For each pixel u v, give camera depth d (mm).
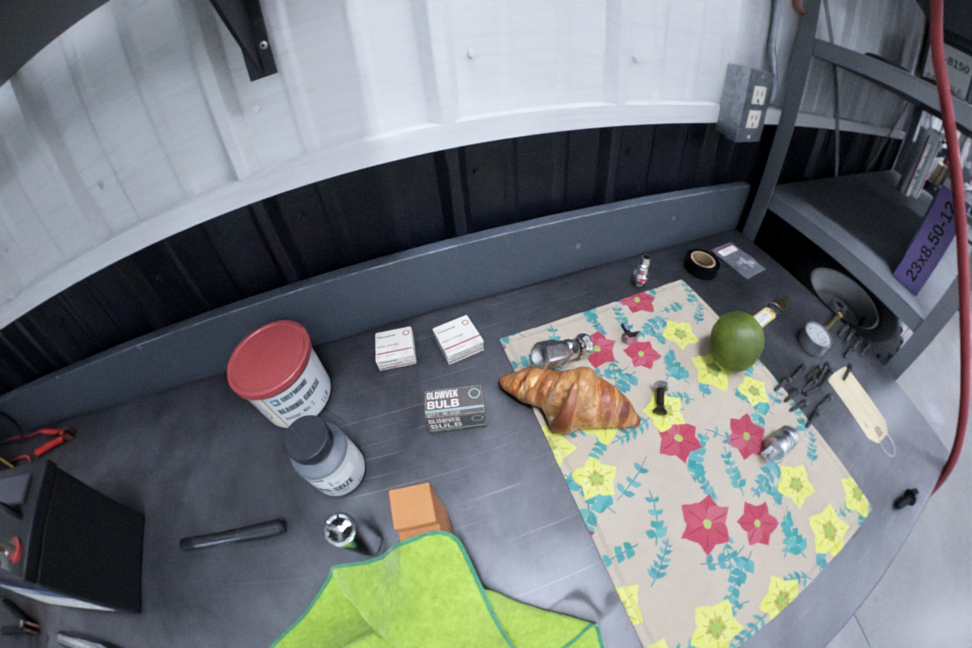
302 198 372
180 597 224
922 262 294
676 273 518
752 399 346
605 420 329
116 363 362
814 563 200
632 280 514
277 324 387
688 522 268
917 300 312
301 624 222
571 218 465
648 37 348
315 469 280
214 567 255
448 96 332
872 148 629
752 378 366
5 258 220
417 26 284
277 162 334
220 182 322
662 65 377
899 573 508
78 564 156
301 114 308
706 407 351
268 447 362
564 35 327
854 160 664
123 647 161
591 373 344
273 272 420
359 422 383
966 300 166
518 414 377
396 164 384
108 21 158
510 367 423
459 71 333
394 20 277
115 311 353
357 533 235
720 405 349
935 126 746
